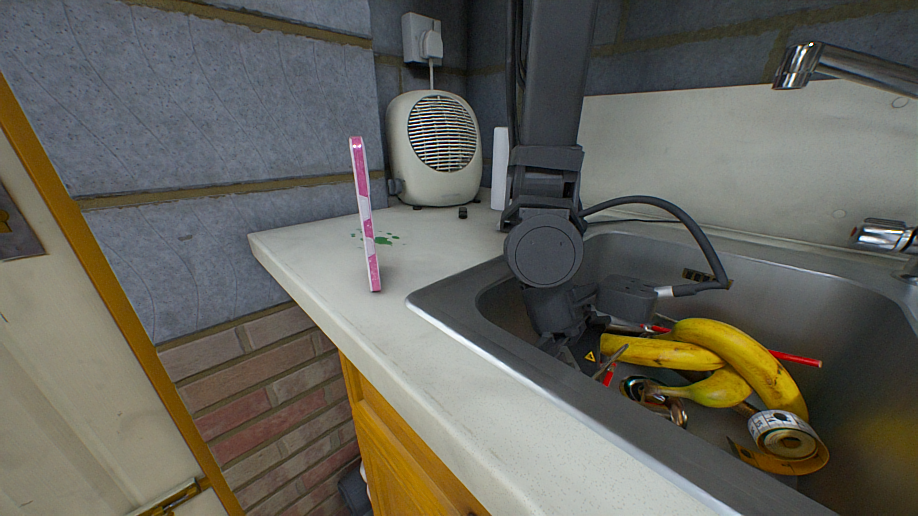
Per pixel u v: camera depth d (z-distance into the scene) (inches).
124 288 16.56
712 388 13.61
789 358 13.03
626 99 22.64
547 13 9.50
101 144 14.49
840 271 14.54
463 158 27.77
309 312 13.40
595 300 11.40
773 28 17.05
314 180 21.68
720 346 13.75
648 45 21.17
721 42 18.63
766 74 17.73
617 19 21.98
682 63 20.19
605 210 25.71
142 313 17.39
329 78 20.28
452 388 8.02
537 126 11.00
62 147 13.75
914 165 14.90
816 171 17.16
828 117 16.31
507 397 7.76
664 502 5.58
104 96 14.12
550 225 9.68
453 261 15.70
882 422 9.65
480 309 12.71
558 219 9.62
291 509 29.31
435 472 10.60
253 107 18.00
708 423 14.25
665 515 5.40
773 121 17.76
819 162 16.99
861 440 10.14
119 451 23.62
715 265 9.31
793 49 11.19
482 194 31.80
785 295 15.38
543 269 9.88
